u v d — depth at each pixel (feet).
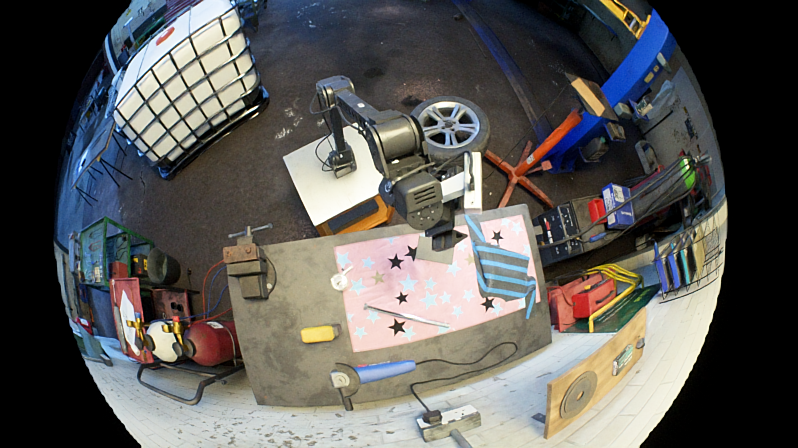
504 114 7.596
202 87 4.576
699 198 4.078
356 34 8.092
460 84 7.746
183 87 4.083
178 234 5.661
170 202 5.856
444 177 1.615
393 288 3.012
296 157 4.060
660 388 0.448
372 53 7.815
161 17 5.420
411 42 8.168
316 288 2.949
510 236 3.326
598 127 5.099
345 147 3.378
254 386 2.505
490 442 1.313
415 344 2.875
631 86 3.165
